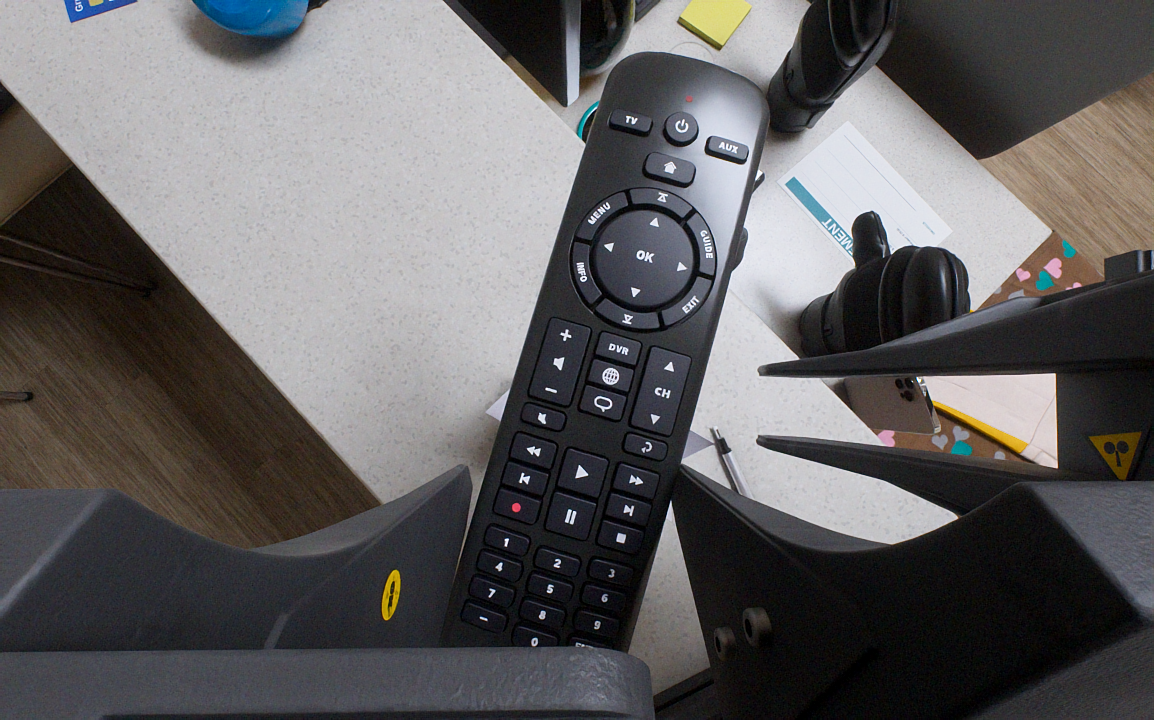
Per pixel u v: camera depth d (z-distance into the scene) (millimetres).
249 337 369
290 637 59
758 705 89
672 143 144
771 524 89
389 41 390
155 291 1435
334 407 365
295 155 382
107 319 1428
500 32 585
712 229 142
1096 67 583
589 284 138
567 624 132
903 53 758
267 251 375
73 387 1410
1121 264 125
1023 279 690
